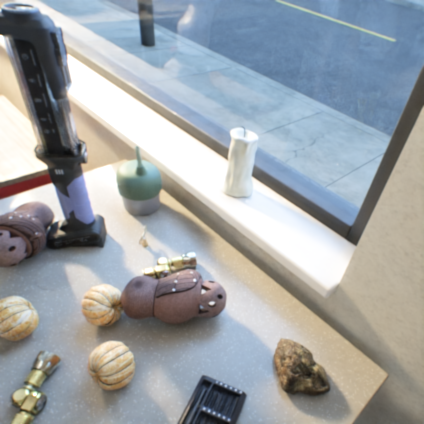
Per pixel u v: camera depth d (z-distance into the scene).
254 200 0.639
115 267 0.581
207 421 0.422
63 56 0.411
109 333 0.496
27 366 0.449
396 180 0.386
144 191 0.635
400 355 0.498
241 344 0.511
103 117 0.787
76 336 0.486
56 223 0.600
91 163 1.026
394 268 0.439
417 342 0.466
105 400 0.432
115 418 0.419
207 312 0.493
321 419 0.450
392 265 0.439
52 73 0.407
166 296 0.474
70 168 0.498
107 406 0.427
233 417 0.421
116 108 0.823
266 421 0.439
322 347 0.525
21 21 0.368
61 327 0.493
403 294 0.447
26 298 0.518
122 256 0.600
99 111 0.802
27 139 0.971
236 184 0.619
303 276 0.537
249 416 0.441
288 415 0.448
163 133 0.769
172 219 0.683
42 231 0.541
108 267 0.579
